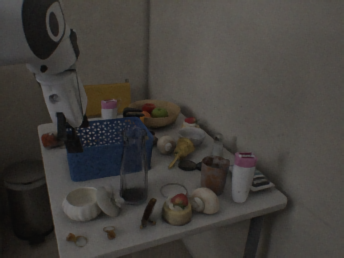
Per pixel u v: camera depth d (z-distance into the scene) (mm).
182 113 1563
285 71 907
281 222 1008
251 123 1080
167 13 1568
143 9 1764
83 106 630
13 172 1636
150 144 998
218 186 908
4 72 1608
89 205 784
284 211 988
